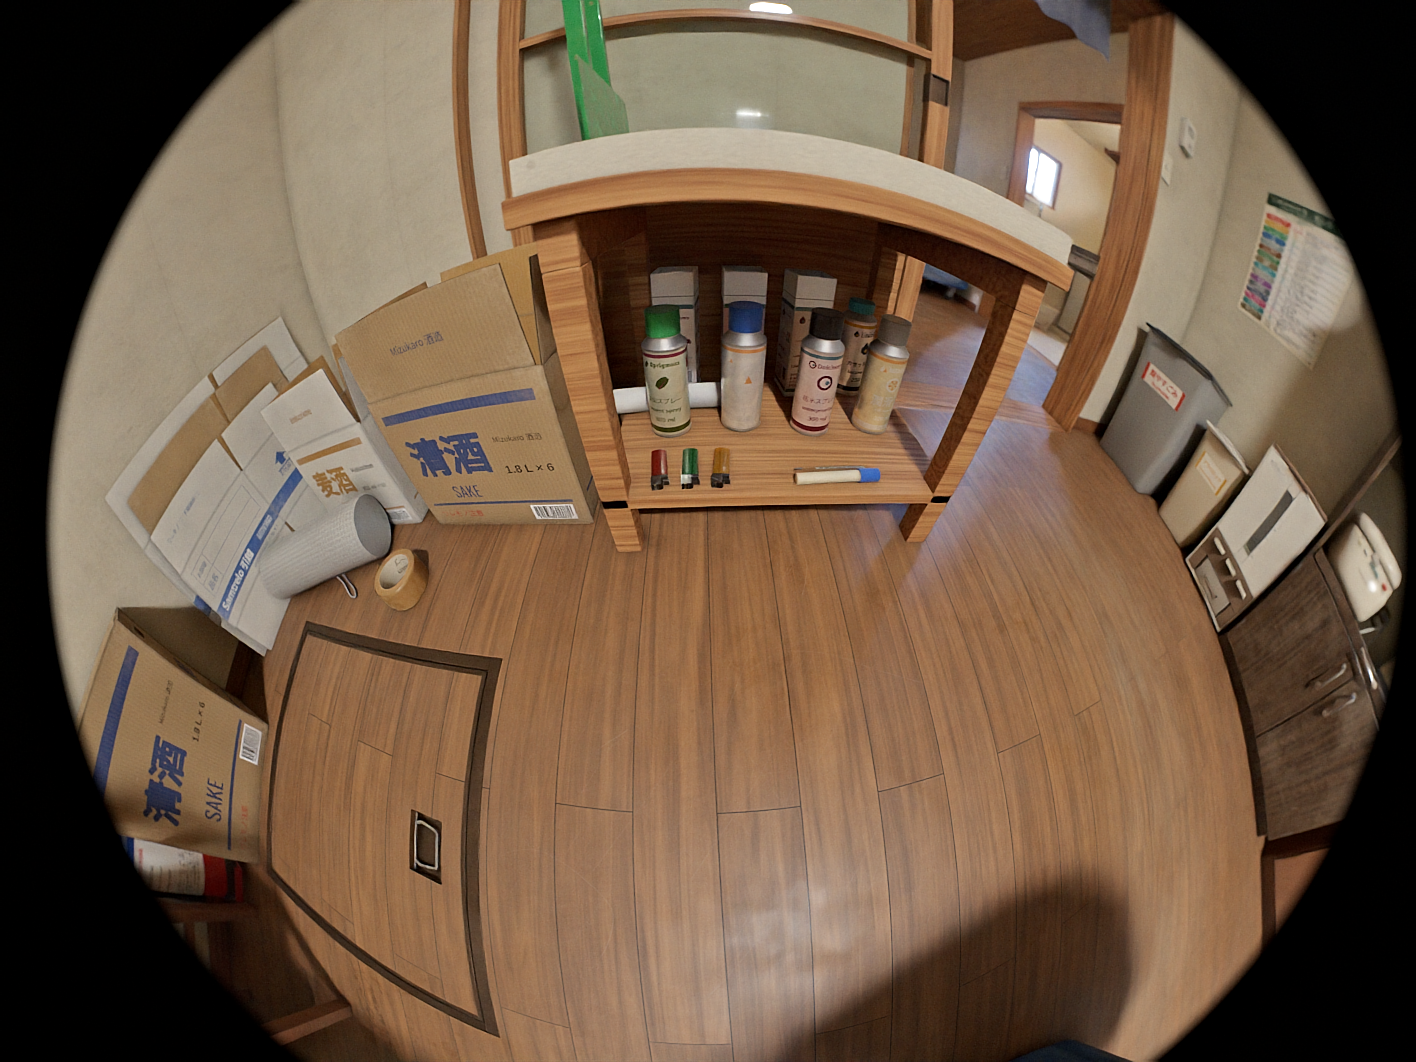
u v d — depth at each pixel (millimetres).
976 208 197
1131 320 589
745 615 520
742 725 418
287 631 395
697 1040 116
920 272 635
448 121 261
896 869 282
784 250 629
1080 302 2085
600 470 451
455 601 509
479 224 498
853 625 509
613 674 456
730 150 183
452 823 286
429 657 439
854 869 290
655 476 508
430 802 296
